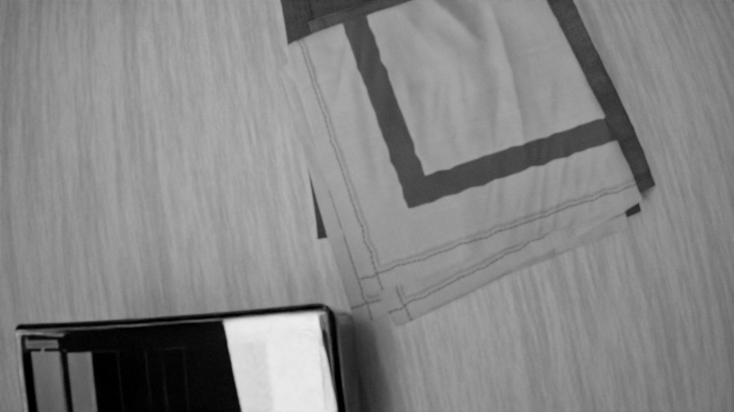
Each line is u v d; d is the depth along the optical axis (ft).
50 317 1.056
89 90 1.150
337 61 1.078
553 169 1.027
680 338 1.007
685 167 1.074
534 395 1.000
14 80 1.166
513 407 0.997
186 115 1.129
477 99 1.056
